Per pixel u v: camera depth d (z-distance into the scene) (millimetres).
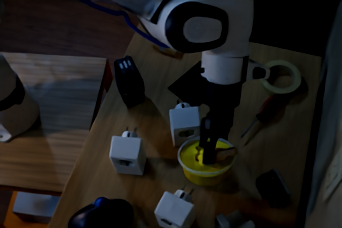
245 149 1002
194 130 947
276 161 983
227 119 866
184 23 710
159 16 748
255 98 1074
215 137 826
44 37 2305
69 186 972
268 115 1047
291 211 919
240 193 947
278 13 1277
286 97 1072
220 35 738
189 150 899
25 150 1131
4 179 1089
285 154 991
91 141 1031
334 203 675
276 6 1256
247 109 1058
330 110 931
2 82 1012
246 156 993
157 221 922
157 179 973
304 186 1049
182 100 1078
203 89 828
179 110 951
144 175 979
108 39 2275
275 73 1111
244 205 932
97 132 1043
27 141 1145
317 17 1765
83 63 1275
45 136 1151
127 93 1027
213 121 791
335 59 1022
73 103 1203
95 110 1195
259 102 1067
